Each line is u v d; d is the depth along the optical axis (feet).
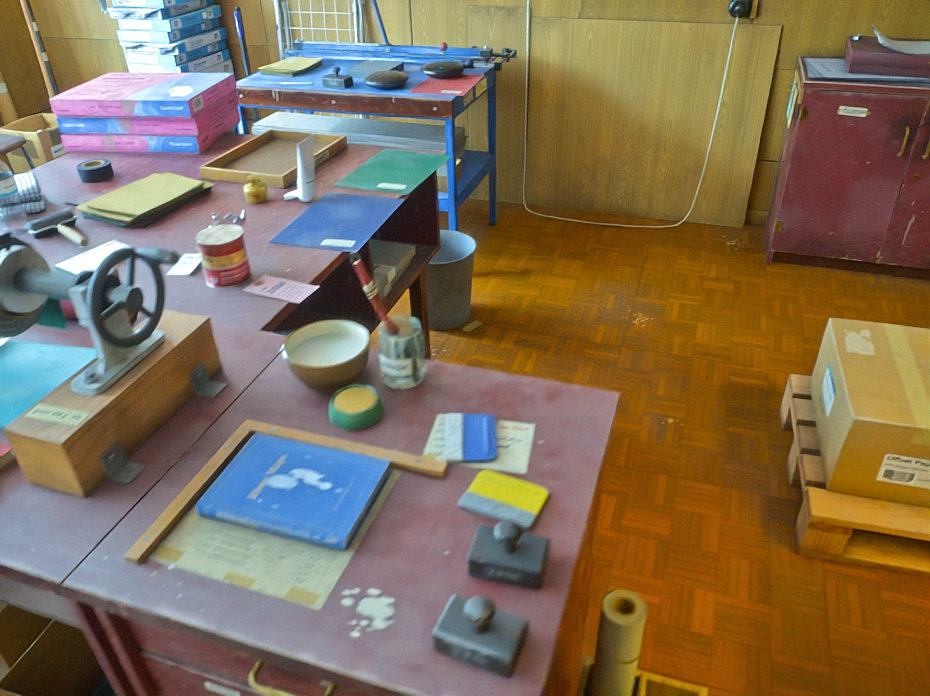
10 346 4.207
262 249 5.377
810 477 6.073
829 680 5.069
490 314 9.307
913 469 5.594
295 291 4.821
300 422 3.591
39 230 5.574
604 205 11.787
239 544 2.950
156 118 7.000
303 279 4.968
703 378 8.050
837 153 9.080
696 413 7.551
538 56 10.998
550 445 3.400
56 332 4.360
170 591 2.766
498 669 2.416
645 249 10.721
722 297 9.504
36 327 4.416
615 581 5.828
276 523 2.947
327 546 2.917
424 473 3.258
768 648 5.292
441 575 2.797
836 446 5.807
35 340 4.292
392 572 2.815
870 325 6.554
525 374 8.206
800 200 9.532
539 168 11.838
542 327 9.016
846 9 9.456
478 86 9.693
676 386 7.943
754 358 8.341
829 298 9.410
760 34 9.912
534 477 3.227
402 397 3.736
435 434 3.485
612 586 5.788
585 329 8.951
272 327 4.577
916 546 5.934
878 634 5.355
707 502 6.510
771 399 7.708
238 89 9.575
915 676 5.070
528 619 2.624
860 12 9.424
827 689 5.015
